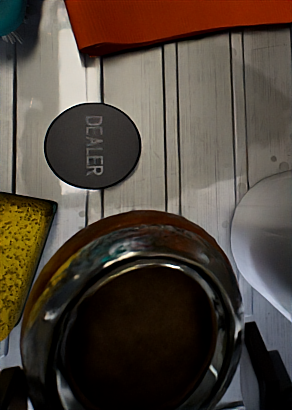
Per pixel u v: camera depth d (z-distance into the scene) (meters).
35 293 0.183
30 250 0.228
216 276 0.178
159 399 0.209
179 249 0.176
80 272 0.166
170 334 0.241
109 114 0.272
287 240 0.186
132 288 0.247
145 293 0.249
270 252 0.206
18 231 0.226
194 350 0.228
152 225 0.189
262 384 0.165
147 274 0.249
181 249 0.176
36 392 0.160
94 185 0.265
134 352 0.235
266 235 0.215
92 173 0.266
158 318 0.246
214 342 0.181
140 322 0.244
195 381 0.180
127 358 0.232
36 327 0.163
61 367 0.161
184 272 0.177
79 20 0.262
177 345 0.236
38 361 0.159
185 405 0.173
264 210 0.232
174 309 0.246
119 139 0.272
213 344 0.181
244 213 0.269
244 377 0.192
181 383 0.214
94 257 0.169
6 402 0.162
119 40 0.271
